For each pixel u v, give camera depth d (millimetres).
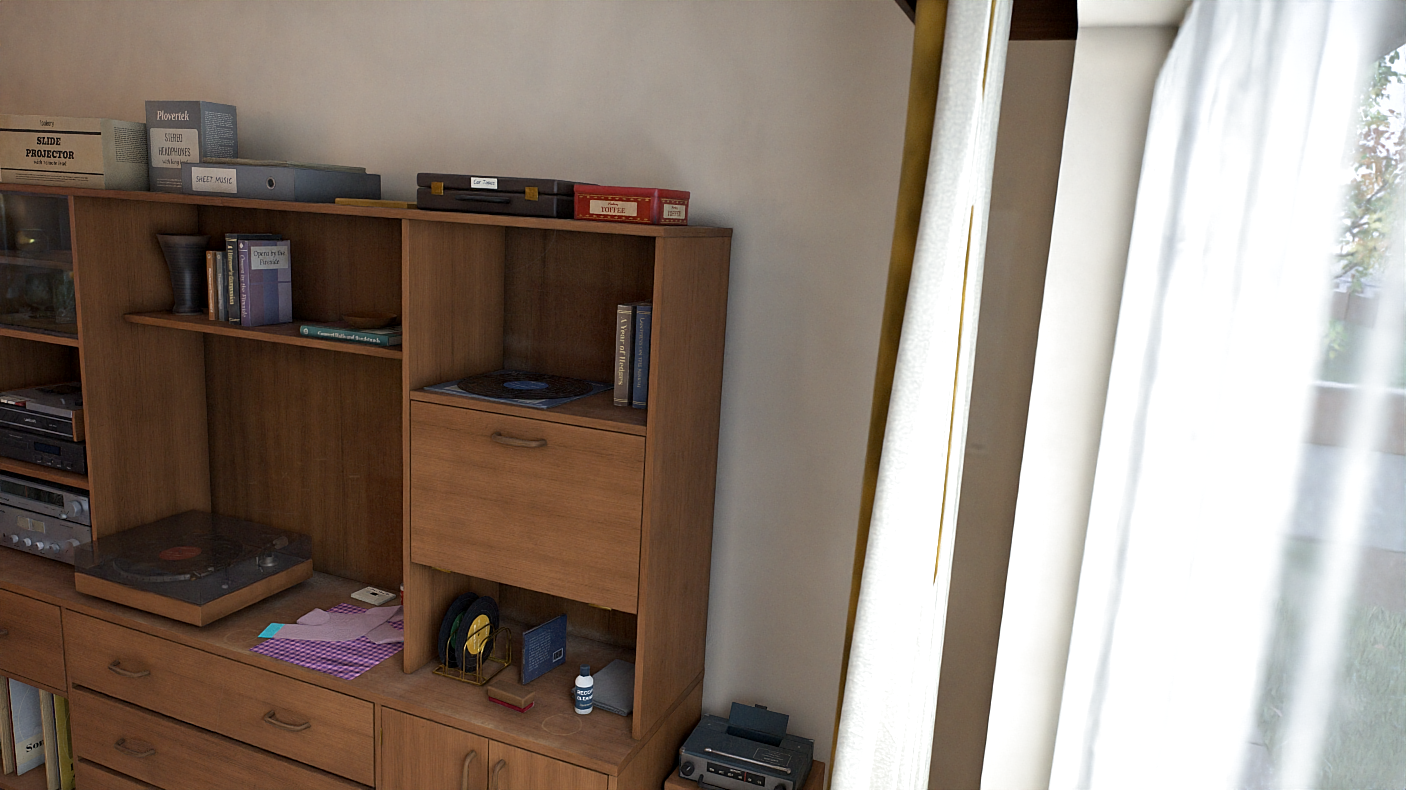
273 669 2137
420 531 2038
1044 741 1460
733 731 2115
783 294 2030
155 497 2601
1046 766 1465
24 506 2617
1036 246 1821
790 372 2052
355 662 2154
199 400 2694
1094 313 1335
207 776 2288
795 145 1968
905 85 1865
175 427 2632
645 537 1825
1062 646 1426
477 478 1957
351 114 2389
